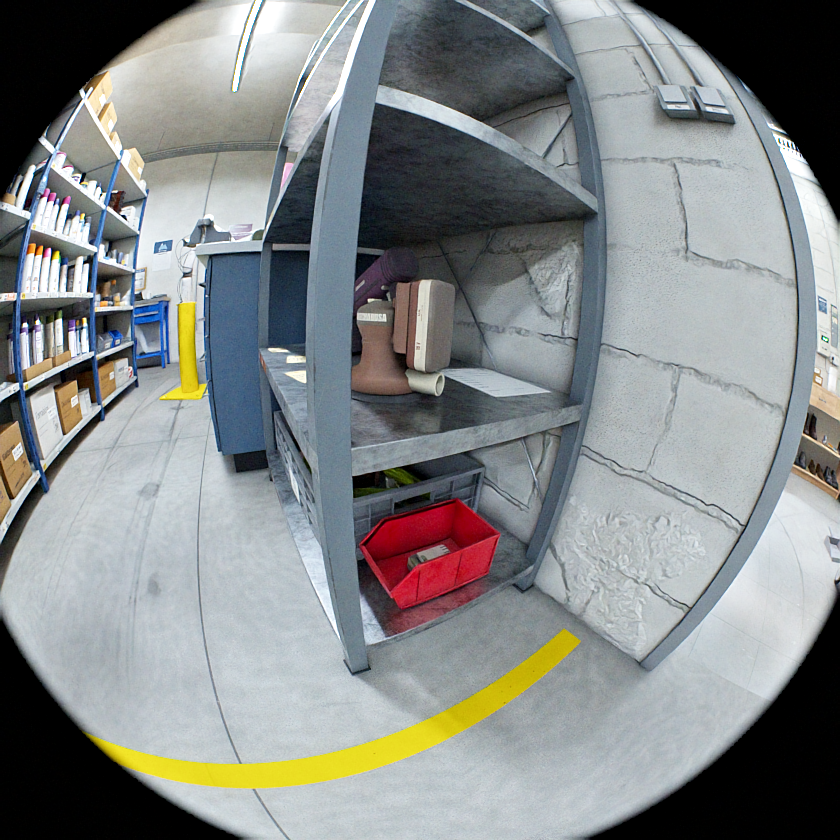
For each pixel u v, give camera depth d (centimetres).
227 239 90.1
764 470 22.7
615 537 49.7
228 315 92.8
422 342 40.5
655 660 33.7
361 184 22.2
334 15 56.3
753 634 22.8
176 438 131.7
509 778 19.1
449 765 23.9
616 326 47.1
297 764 20.5
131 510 72.7
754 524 22.8
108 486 79.3
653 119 23.1
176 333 324.0
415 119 22.6
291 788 14.4
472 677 44.2
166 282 292.7
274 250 91.9
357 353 82.6
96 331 160.7
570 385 58.1
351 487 31.4
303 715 32.0
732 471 28.7
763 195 11.7
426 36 24.2
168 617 42.8
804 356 14.1
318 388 26.6
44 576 24.3
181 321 185.0
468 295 80.7
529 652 49.0
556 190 36.6
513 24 26.7
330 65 33.0
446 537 71.7
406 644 52.7
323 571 59.2
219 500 92.5
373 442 31.9
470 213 57.4
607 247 44.6
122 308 165.0
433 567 51.1
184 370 197.3
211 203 286.7
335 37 22.7
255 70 119.8
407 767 23.6
